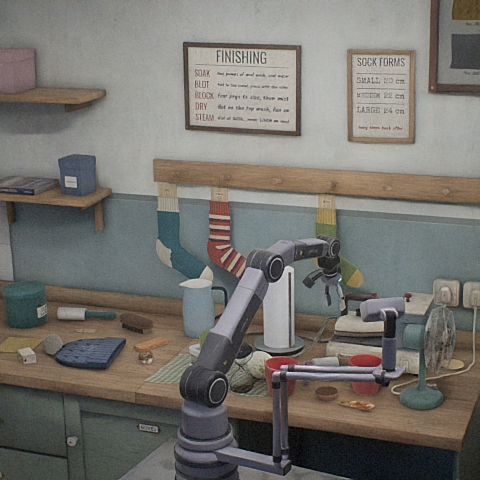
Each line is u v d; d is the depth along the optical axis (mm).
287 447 2542
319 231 3467
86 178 3671
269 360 3150
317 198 3511
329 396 3080
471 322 3440
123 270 3858
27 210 3934
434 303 3441
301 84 3419
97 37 3634
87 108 3724
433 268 3435
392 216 3436
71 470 3356
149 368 3343
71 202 3620
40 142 3832
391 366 2325
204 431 2596
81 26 3644
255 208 3601
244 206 3614
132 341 3570
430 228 3401
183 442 2616
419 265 3449
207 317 3564
